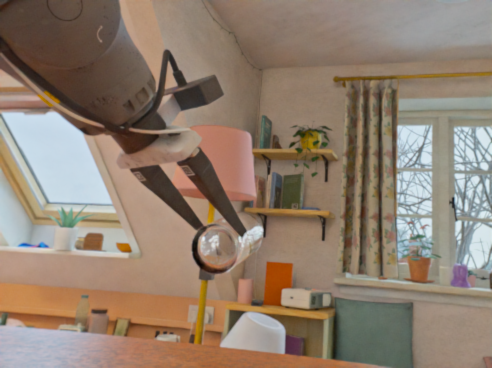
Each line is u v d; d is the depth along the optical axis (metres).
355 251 2.523
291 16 2.382
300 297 2.377
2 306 3.085
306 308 2.353
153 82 0.520
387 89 2.692
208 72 2.306
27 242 3.004
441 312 2.489
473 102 2.754
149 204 2.439
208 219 1.866
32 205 2.968
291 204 2.715
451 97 2.712
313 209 2.605
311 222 2.762
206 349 0.991
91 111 0.481
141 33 1.904
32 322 3.085
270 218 2.831
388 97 2.692
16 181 2.879
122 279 2.842
